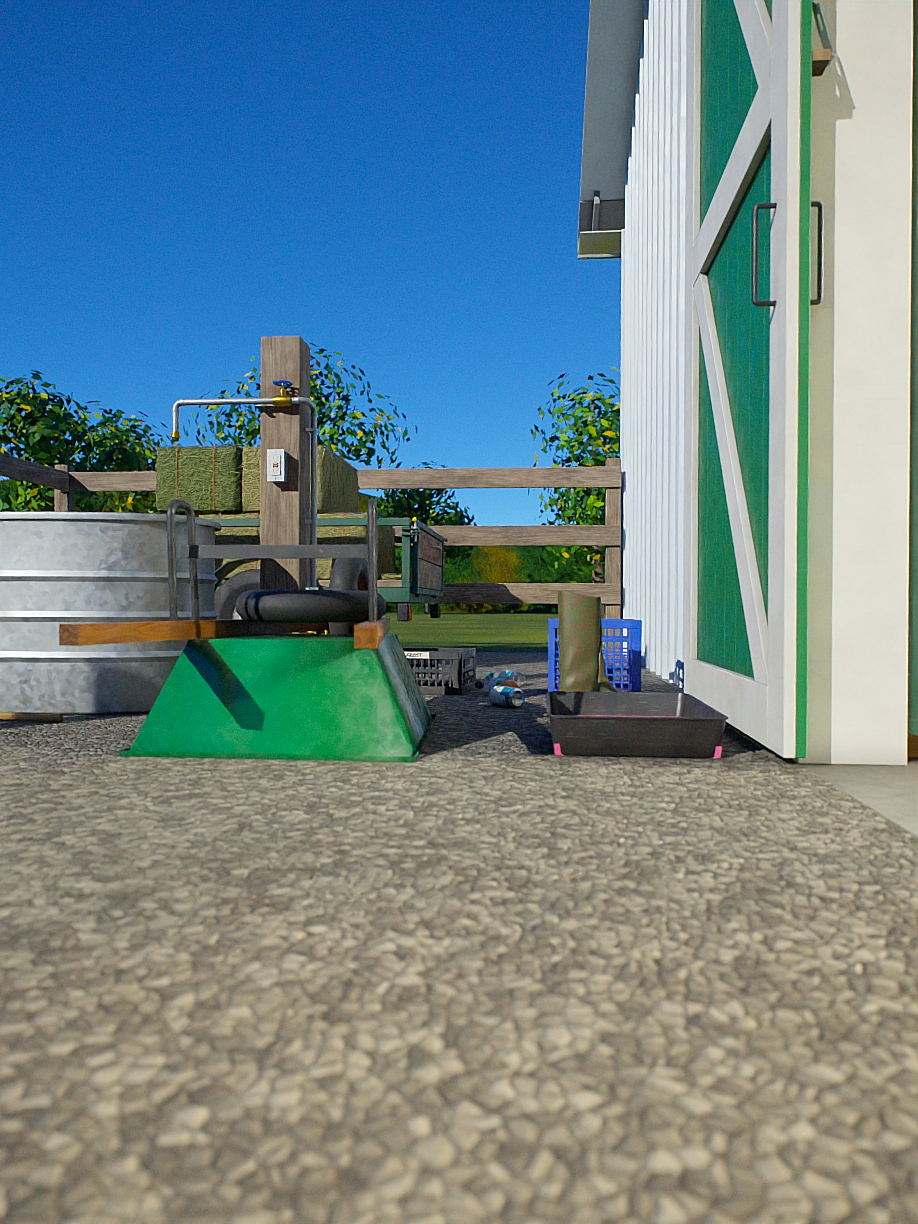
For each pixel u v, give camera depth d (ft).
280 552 6.427
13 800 4.842
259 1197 1.599
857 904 3.196
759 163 6.764
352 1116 1.854
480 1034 2.213
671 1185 1.637
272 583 9.998
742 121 7.357
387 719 6.208
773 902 3.214
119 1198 1.595
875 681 6.014
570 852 3.859
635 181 17.805
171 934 2.877
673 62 12.582
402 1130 1.806
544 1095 1.937
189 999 2.403
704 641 8.984
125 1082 1.983
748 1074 2.028
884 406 5.996
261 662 6.400
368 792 5.088
